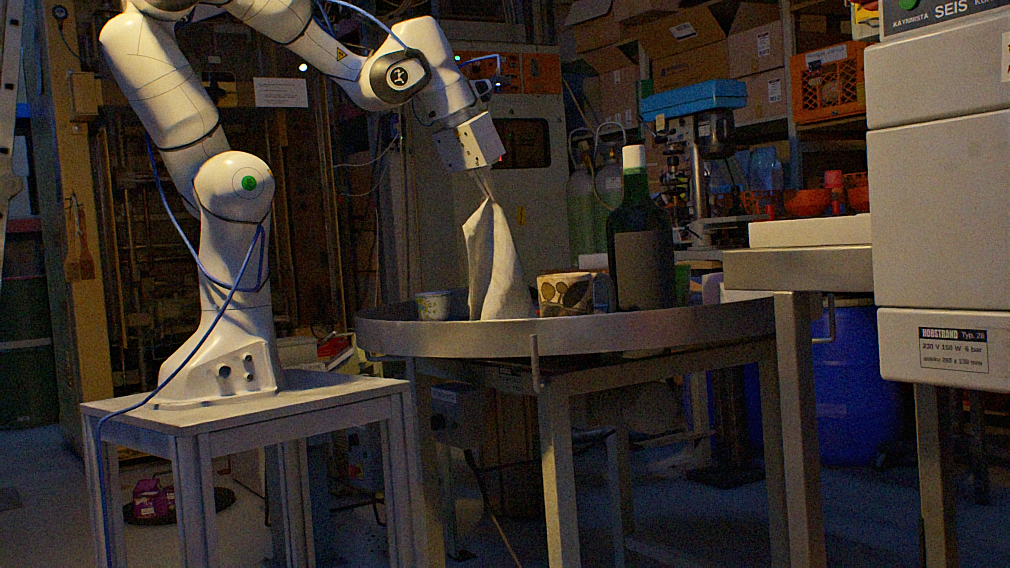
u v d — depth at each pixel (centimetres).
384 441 157.1
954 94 105.1
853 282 126.4
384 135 555.6
